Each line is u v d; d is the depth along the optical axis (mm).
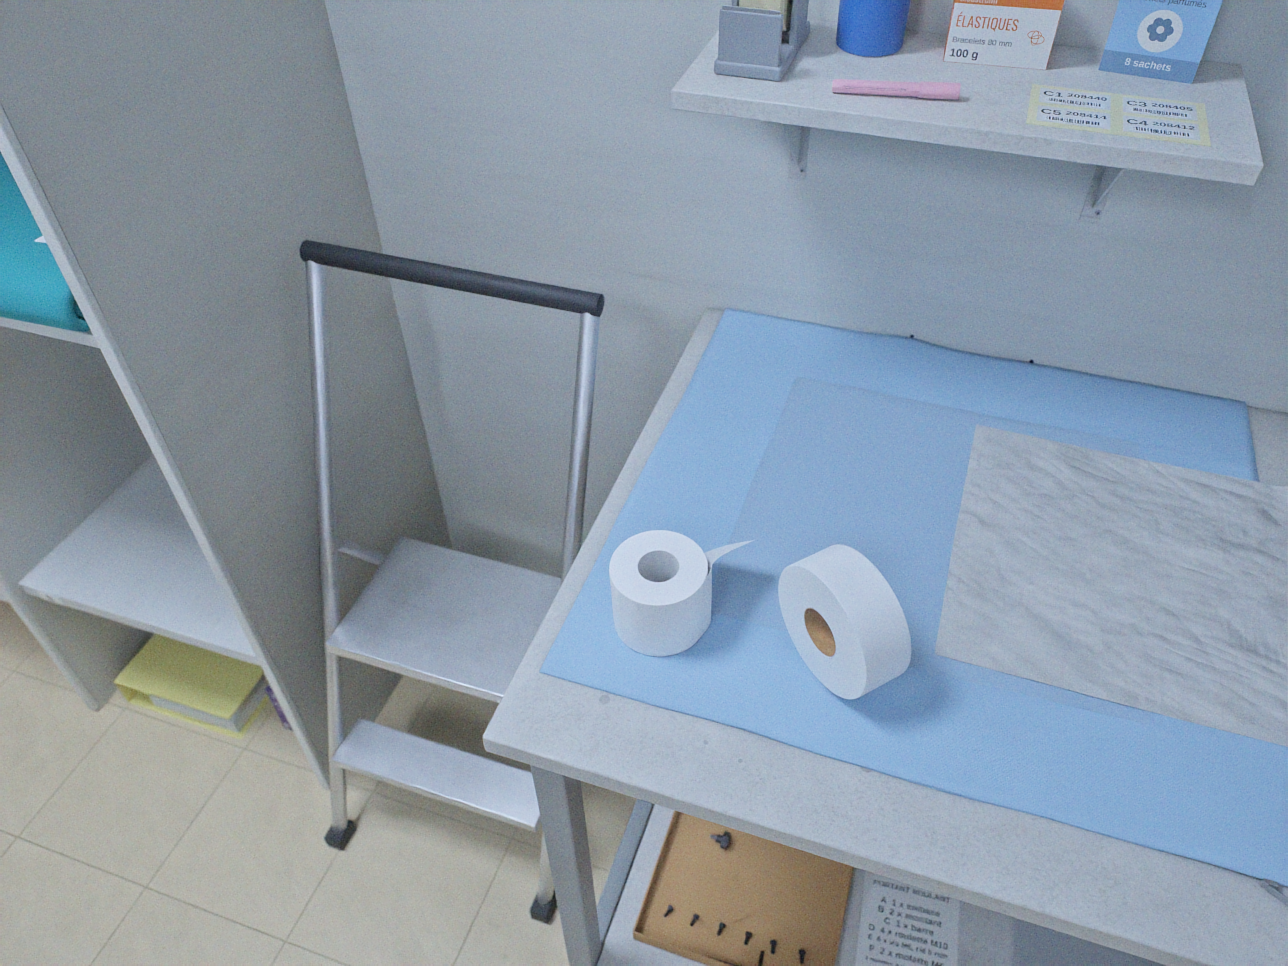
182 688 2001
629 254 1506
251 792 1918
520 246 1565
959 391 1360
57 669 2133
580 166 1430
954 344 1424
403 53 1401
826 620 953
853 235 1361
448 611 1652
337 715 1707
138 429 1987
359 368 1678
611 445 1807
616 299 1574
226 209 1290
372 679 1976
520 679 1030
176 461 1305
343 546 1604
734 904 1528
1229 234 1194
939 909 1520
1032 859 884
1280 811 907
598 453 1834
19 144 990
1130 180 1190
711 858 1581
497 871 1798
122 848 1839
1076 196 1224
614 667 1036
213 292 1301
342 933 1722
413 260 1328
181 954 1700
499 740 978
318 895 1770
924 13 1140
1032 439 1285
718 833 1611
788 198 1355
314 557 1675
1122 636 1056
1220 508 1189
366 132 1515
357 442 1725
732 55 1048
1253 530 1162
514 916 1739
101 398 1879
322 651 1767
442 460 2003
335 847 1824
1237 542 1149
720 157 1347
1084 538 1158
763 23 1015
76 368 1809
